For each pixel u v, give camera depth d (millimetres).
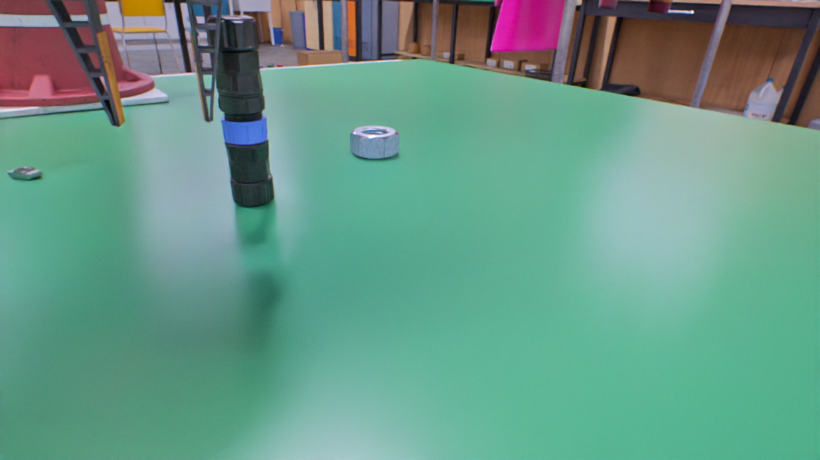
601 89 3981
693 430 168
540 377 188
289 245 277
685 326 222
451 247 283
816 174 442
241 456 151
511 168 420
